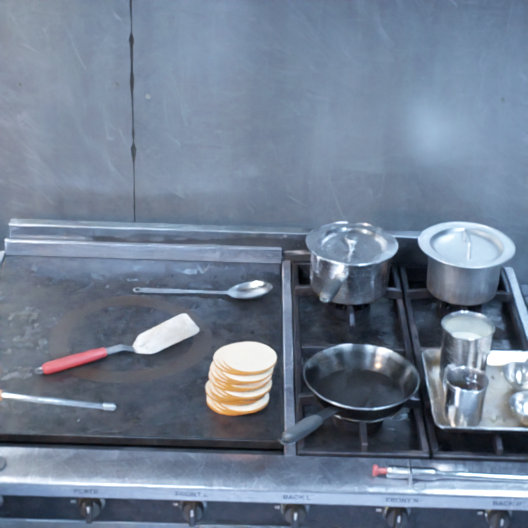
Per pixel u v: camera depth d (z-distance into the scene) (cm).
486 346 245.3
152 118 293.9
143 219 306.3
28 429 239.7
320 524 238.6
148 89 290.6
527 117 293.4
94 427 240.9
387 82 289.5
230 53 286.3
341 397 246.6
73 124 294.7
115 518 238.2
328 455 236.0
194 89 290.4
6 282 286.2
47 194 303.2
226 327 273.0
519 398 243.1
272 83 289.7
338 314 282.2
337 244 280.3
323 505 236.5
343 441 245.4
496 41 284.8
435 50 285.8
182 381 255.0
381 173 300.3
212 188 302.3
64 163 299.4
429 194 302.8
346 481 229.4
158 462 232.4
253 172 300.3
